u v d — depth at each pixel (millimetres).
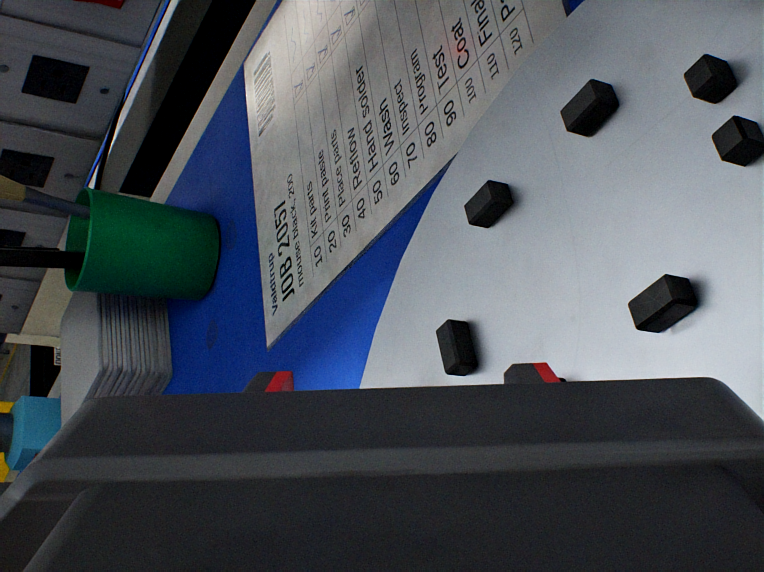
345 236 486
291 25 587
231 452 115
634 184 268
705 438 114
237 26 1020
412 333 360
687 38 257
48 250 641
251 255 599
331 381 483
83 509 107
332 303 493
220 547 98
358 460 114
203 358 651
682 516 100
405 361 362
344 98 508
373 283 458
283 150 572
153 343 711
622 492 106
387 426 122
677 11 261
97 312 703
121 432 123
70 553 98
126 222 614
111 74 596
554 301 292
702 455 113
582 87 279
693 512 101
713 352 236
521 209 312
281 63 593
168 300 736
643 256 261
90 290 626
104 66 589
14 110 607
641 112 269
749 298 229
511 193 318
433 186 422
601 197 279
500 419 123
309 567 93
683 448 114
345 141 500
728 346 232
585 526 99
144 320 719
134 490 112
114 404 133
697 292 243
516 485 109
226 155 664
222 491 111
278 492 110
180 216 642
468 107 403
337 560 95
